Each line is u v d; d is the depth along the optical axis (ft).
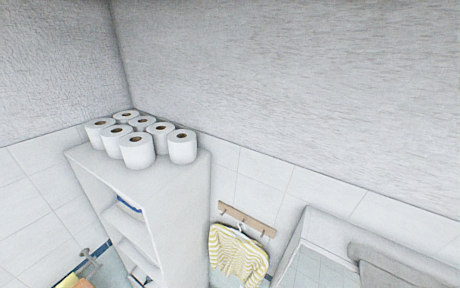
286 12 1.325
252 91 1.742
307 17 1.274
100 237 3.204
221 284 4.357
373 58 1.188
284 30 1.381
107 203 3.013
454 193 1.277
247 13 1.463
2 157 1.836
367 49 1.184
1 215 1.968
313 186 1.824
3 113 1.765
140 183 1.837
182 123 2.501
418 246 1.544
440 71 1.061
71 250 2.803
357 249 1.473
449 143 1.177
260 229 2.533
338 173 1.654
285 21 1.352
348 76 1.300
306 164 1.784
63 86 2.105
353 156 1.522
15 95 1.797
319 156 1.678
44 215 2.329
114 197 3.099
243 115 1.917
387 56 1.150
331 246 1.564
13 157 1.907
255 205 2.420
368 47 1.177
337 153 1.580
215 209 2.994
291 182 1.944
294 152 1.795
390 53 1.137
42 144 2.084
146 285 3.961
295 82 1.504
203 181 2.485
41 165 2.138
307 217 1.814
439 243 1.448
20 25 1.686
